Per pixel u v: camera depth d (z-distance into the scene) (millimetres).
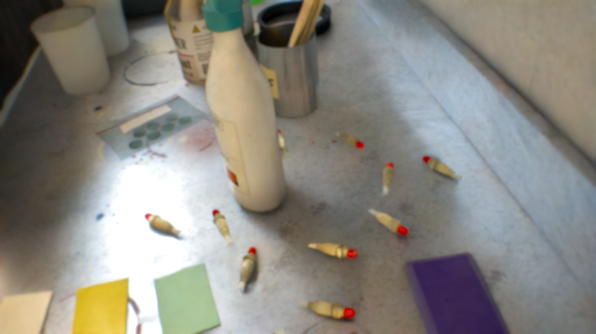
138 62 819
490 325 374
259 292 435
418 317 401
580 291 403
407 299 415
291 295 429
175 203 537
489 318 379
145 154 613
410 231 473
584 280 402
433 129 598
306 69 609
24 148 650
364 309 411
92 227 519
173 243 490
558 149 409
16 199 568
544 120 442
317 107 656
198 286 443
